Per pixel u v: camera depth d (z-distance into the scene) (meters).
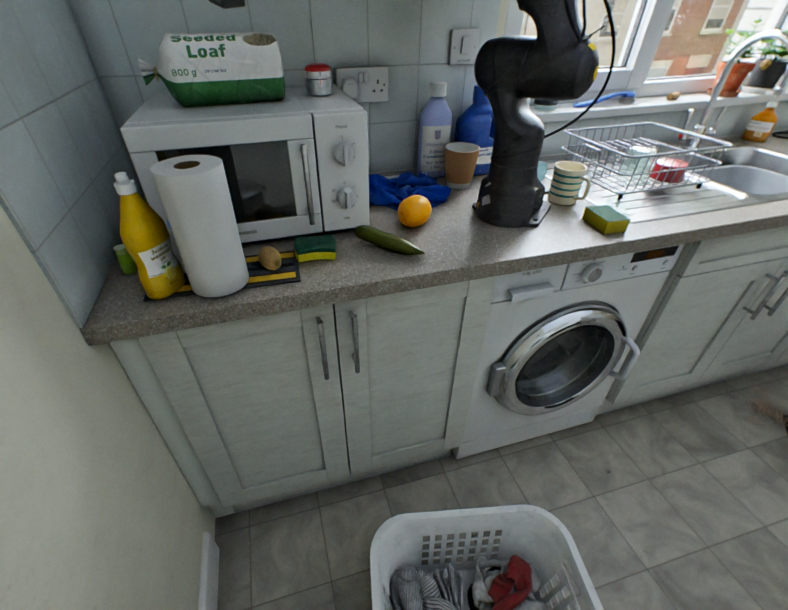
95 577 0.616
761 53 1.431
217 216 0.677
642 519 1.313
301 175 0.852
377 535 1.027
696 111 1.521
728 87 1.493
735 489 1.395
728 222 1.013
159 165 0.656
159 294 0.740
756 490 1.393
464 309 0.981
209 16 0.964
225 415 0.973
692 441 1.544
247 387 0.940
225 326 0.815
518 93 0.852
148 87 1.011
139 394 0.881
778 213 1.052
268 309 0.772
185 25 0.962
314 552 1.233
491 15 1.134
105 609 0.629
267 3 0.980
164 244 0.719
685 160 1.469
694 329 1.354
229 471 1.091
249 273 0.822
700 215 1.047
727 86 1.492
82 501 0.615
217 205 0.670
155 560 0.827
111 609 0.644
